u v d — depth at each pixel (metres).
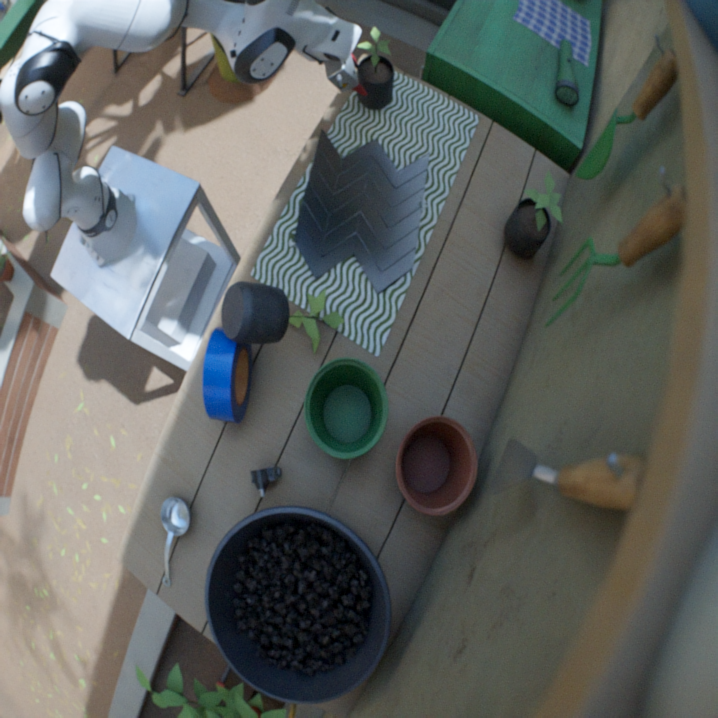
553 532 0.360
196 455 0.756
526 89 0.858
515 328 0.793
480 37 0.886
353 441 0.758
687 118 0.105
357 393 0.771
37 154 0.553
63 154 0.651
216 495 0.744
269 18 0.567
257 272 0.812
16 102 0.369
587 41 0.903
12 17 1.577
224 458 0.756
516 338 0.789
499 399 0.771
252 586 0.641
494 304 0.800
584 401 0.415
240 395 0.738
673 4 0.115
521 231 0.739
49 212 0.643
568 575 0.295
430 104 0.876
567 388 0.478
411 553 0.726
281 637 0.669
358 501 0.743
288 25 0.591
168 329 1.310
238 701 0.684
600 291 0.474
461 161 0.851
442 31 0.890
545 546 0.362
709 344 0.076
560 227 0.788
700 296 0.083
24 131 0.478
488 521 0.553
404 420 0.766
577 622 0.245
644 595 0.067
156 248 0.990
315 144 0.859
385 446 0.759
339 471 0.752
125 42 0.449
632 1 0.657
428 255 0.816
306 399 0.663
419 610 0.644
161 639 1.008
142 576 0.713
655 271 0.334
